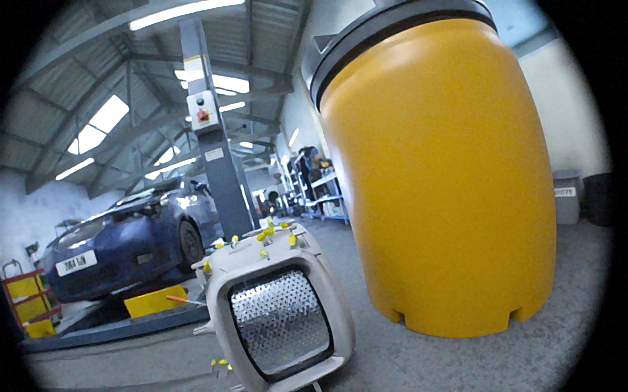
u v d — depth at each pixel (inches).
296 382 16.02
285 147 295.64
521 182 13.23
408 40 15.33
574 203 20.94
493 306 15.67
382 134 20.13
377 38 17.44
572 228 21.24
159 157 346.14
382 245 25.07
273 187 486.75
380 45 17.18
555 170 28.16
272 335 15.86
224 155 44.07
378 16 15.59
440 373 15.12
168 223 60.96
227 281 15.94
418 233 20.05
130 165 298.99
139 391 20.55
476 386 11.45
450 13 12.79
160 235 54.60
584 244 16.05
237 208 44.87
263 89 173.70
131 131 145.34
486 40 11.94
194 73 41.65
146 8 52.35
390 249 23.90
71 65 95.24
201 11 106.95
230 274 16.22
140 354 31.85
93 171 220.82
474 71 12.85
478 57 12.37
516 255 14.17
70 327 37.95
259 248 20.28
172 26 119.24
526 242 13.70
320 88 27.63
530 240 13.56
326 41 22.87
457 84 13.86
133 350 33.48
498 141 13.42
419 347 20.11
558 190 24.08
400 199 20.79
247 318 15.94
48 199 143.28
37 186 114.74
